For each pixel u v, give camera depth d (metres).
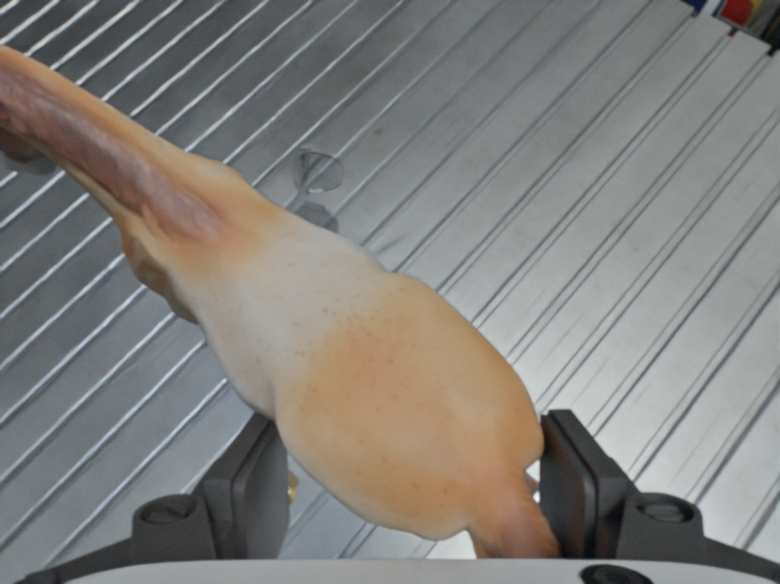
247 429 0.131
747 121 0.602
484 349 0.127
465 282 0.565
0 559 0.510
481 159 0.614
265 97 0.671
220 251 0.137
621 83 0.633
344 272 0.133
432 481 0.116
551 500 0.132
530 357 0.532
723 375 0.511
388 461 0.115
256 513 0.117
